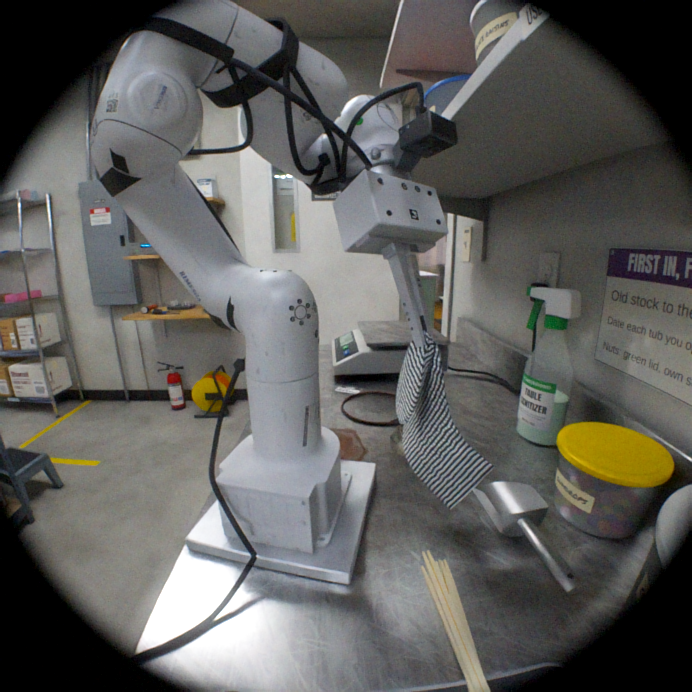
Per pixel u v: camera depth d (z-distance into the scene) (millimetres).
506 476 473
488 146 464
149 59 200
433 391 358
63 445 2023
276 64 252
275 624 273
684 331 363
